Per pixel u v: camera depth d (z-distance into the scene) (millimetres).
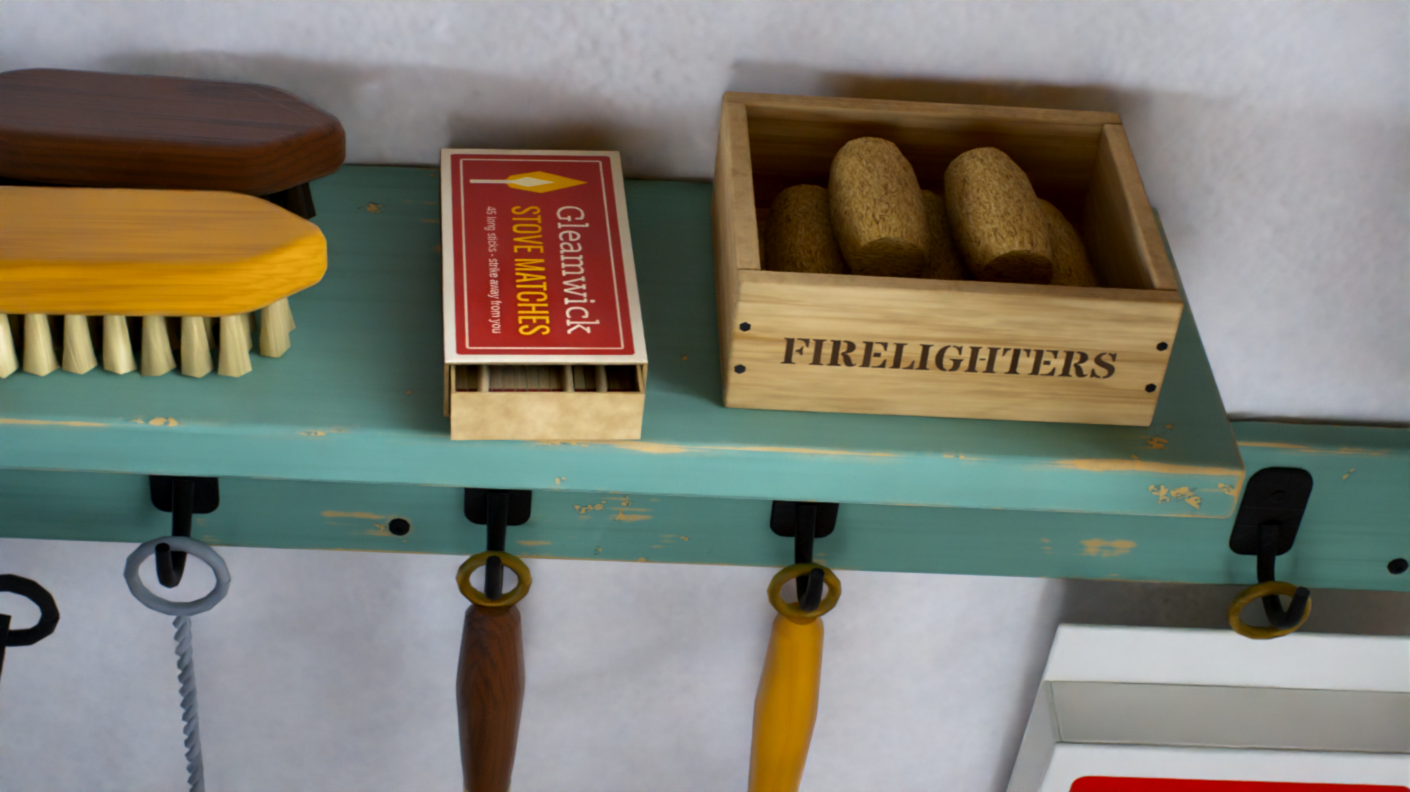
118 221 603
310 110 655
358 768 894
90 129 637
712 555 802
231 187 642
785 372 617
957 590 841
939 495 626
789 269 635
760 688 806
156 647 847
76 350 607
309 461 610
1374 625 862
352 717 875
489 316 617
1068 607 850
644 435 613
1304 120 713
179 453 606
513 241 646
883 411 628
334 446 607
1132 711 809
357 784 901
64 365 610
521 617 843
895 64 693
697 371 638
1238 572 816
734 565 806
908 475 621
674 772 902
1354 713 817
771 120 674
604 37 683
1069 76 699
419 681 863
